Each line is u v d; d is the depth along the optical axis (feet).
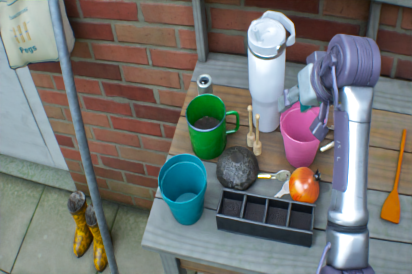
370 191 3.325
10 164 7.629
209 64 4.314
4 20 4.248
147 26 4.497
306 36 4.035
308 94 2.460
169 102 5.135
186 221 3.310
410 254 2.977
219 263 3.166
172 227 3.367
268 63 3.252
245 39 4.263
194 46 4.499
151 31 4.525
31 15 4.155
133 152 5.963
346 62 2.082
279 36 3.243
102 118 5.682
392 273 2.922
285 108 2.804
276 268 3.082
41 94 5.734
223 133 3.580
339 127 2.200
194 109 3.701
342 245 2.124
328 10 3.786
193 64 4.659
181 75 4.809
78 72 5.242
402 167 3.404
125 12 4.454
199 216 3.354
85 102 5.572
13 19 4.106
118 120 5.614
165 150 5.735
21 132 7.037
